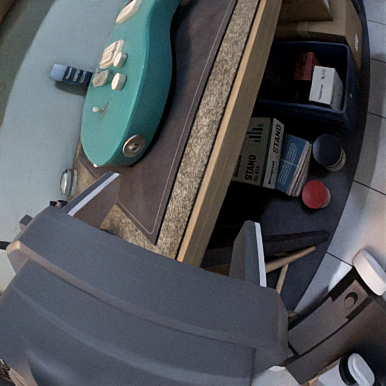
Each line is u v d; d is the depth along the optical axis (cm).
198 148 24.6
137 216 31.7
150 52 24.6
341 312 54.7
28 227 6.6
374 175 69.1
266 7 19.8
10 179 55.7
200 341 5.6
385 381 27.8
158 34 26.3
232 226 98.7
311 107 68.7
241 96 22.4
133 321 5.6
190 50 27.5
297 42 71.9
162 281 6.8
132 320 5.6
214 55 23.9
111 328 5.2
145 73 24.3
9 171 54.7
